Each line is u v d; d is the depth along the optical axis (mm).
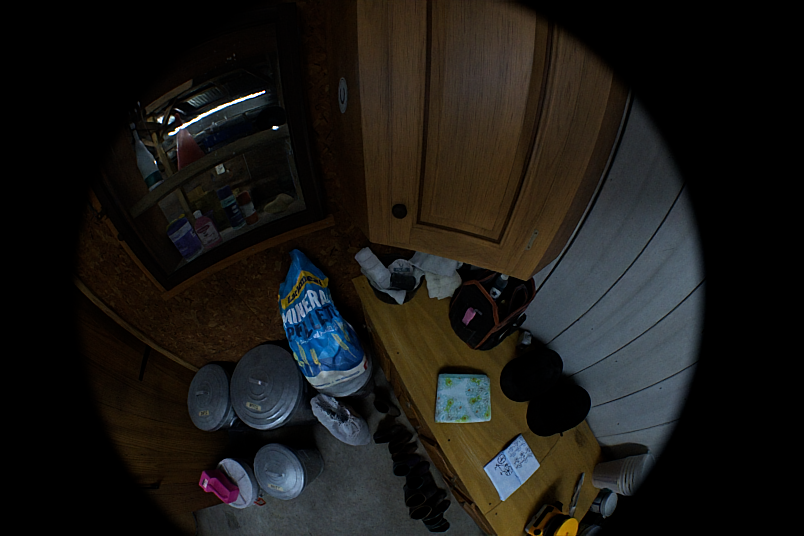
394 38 92
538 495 226
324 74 254
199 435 513
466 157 223
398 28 76
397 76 146
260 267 636
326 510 635
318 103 323
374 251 884
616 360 264
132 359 276
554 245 309
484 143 193
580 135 108
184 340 591
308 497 692
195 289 500
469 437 445
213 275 524
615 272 256
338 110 306
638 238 161
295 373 808
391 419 1181
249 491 423
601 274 306
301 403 777
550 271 503
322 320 733
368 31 89
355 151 319
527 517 177
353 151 330
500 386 555
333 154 476
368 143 268
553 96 84
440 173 261
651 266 137
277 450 661
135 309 304
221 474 415
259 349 876
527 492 250
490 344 587
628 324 226
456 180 260
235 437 819
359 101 206
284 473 565
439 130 205
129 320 289
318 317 723
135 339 333
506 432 432
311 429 1091
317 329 723
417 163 263
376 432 1009
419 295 865
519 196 235
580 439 311
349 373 801
